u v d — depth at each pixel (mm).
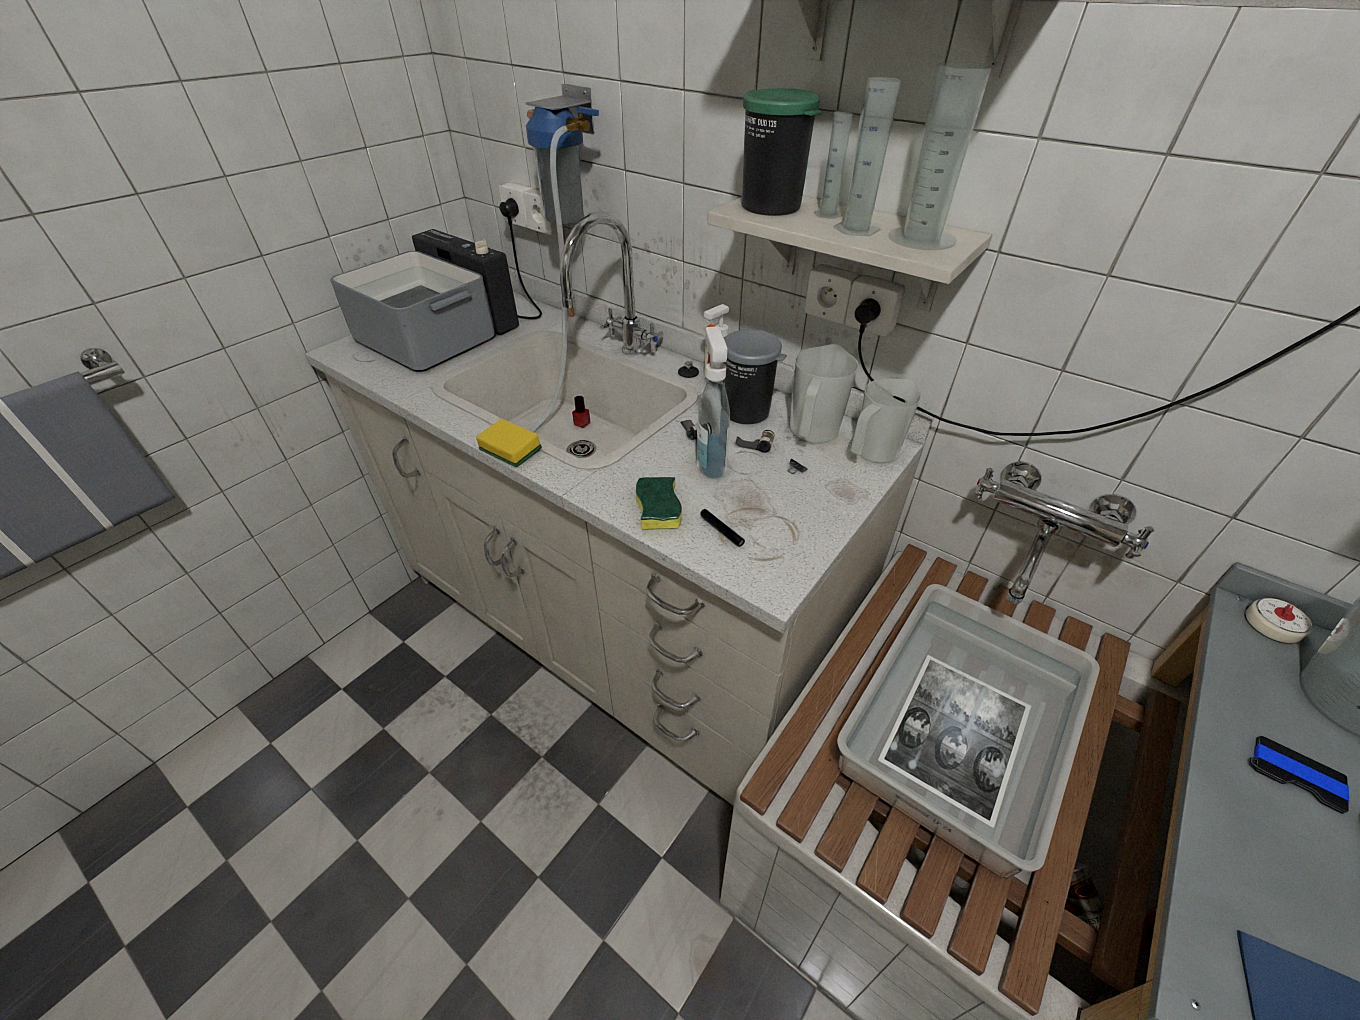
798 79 996
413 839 1474
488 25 1302
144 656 1479
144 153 1123
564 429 1534
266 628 1703
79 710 1416
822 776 984
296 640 1796
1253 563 984
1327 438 846
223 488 1462
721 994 1262
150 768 1599
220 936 1334
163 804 1534
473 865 1433
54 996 1263
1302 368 822
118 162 1103
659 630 1185
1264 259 788
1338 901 689
